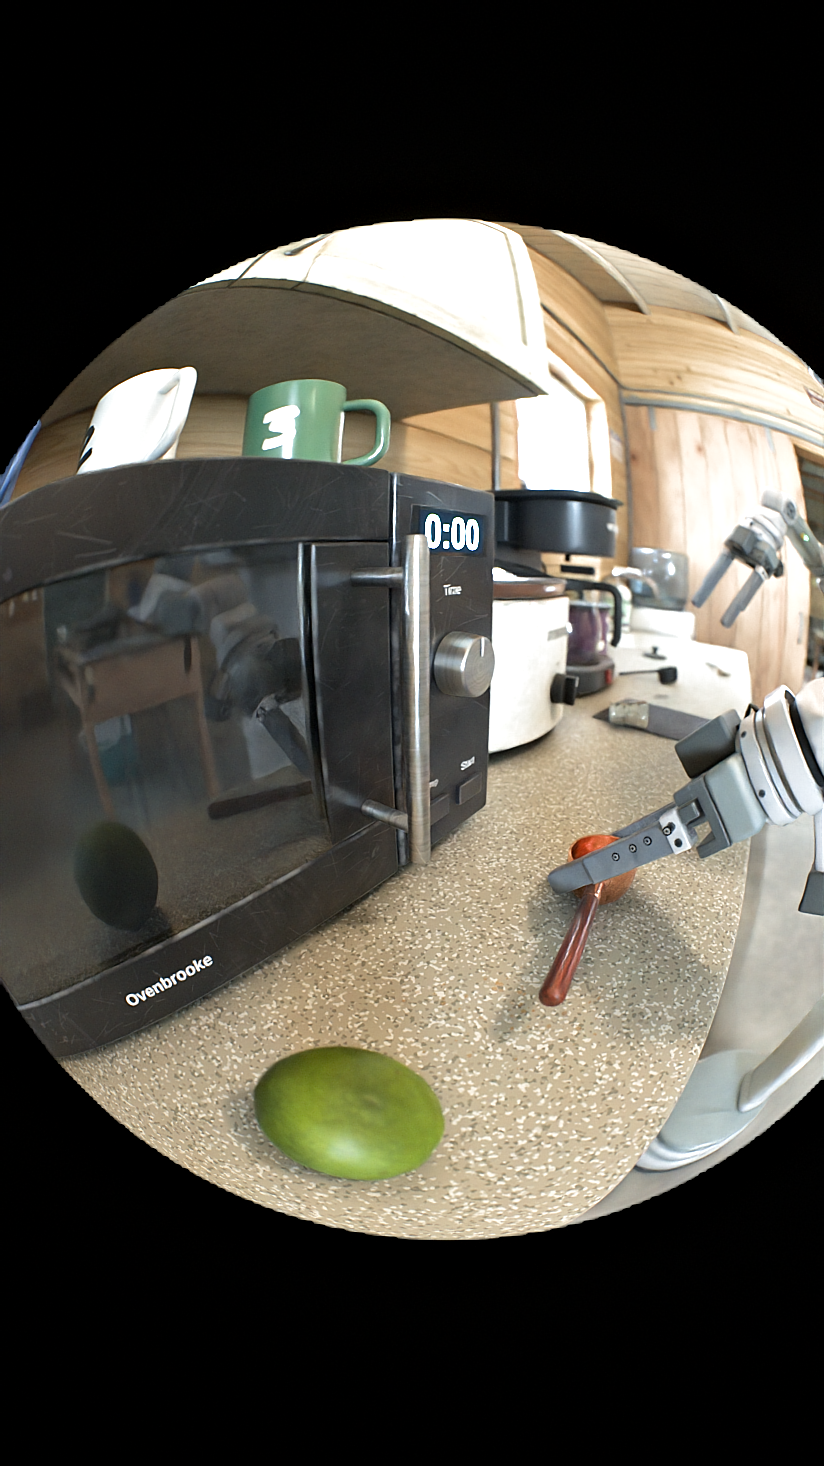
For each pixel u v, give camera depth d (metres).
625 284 0.978
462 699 0.336
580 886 0.273
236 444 0.479
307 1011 0.208
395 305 0.266
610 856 0.247
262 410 0.250
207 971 0.190
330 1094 0.101
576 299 1.203
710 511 1.736
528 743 0.577
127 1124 0.063
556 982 0.188
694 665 1.077
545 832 0.389
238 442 0.480
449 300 0.313
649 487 1.874
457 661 0.290
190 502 0.144
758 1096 0.422
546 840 0.378
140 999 0.151
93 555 0.115
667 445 1.726
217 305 0.164
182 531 0.146
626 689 0.826
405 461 0.750
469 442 0.884
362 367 0.430
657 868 0.331
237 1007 0.201
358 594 0.235
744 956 1.172
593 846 0.327
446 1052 0.188
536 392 0.527
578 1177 0.097
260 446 0.261
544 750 0.557
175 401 0.148
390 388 0.522
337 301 0.236
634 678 0.909
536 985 0.232
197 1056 0.157
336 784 0.251
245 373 0.372
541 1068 0.174
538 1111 0.147
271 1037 0.185
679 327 1.296
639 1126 0.123
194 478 0.141
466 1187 0.100
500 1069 0.176
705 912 0.273
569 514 0.683
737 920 0.259
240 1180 0.072
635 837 0.232
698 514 1.778
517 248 0.348
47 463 0.234
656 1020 0.193
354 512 0.217
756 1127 0.374
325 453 0.281
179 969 0.174
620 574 1.496
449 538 0.284
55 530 0.095
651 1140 0.110
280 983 0.225
